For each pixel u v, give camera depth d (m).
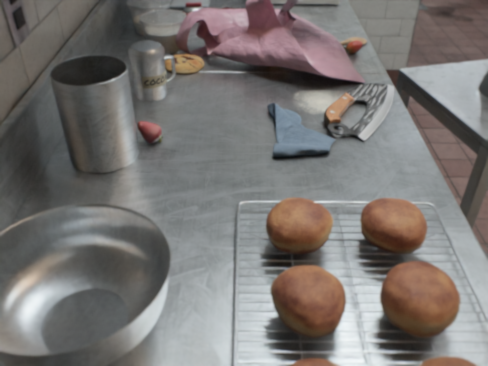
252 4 1.145
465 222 0.748
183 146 0.909
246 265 0.671
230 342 0.572
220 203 0.777
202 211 0.761
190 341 0.573
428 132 2.743
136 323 0.490
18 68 0.808
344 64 1.135
